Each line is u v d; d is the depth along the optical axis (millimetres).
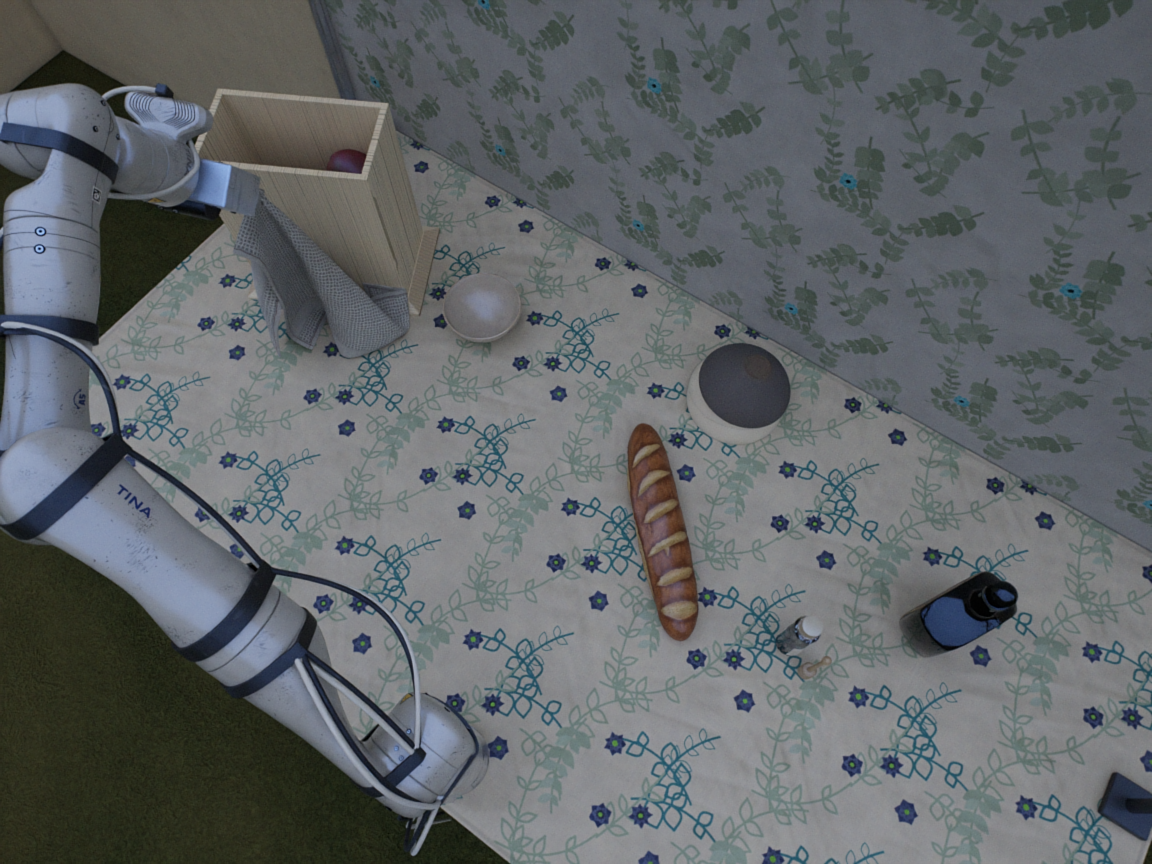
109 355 1346
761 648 1143
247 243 1068
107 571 635
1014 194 873
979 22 755
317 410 1302
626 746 1091
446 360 1338
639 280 1402
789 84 934
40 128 661
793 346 1328
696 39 963
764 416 1224
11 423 668
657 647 1145
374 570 1193
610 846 1041
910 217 980
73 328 668
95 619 1892
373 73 1438
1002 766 1078
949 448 1268
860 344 1222
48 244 655
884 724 1101
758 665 1134
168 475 673
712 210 1185
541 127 1272
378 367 1334
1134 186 789
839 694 1117
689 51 983
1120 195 804
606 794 1067
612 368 1331
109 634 1878
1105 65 720
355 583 1185
